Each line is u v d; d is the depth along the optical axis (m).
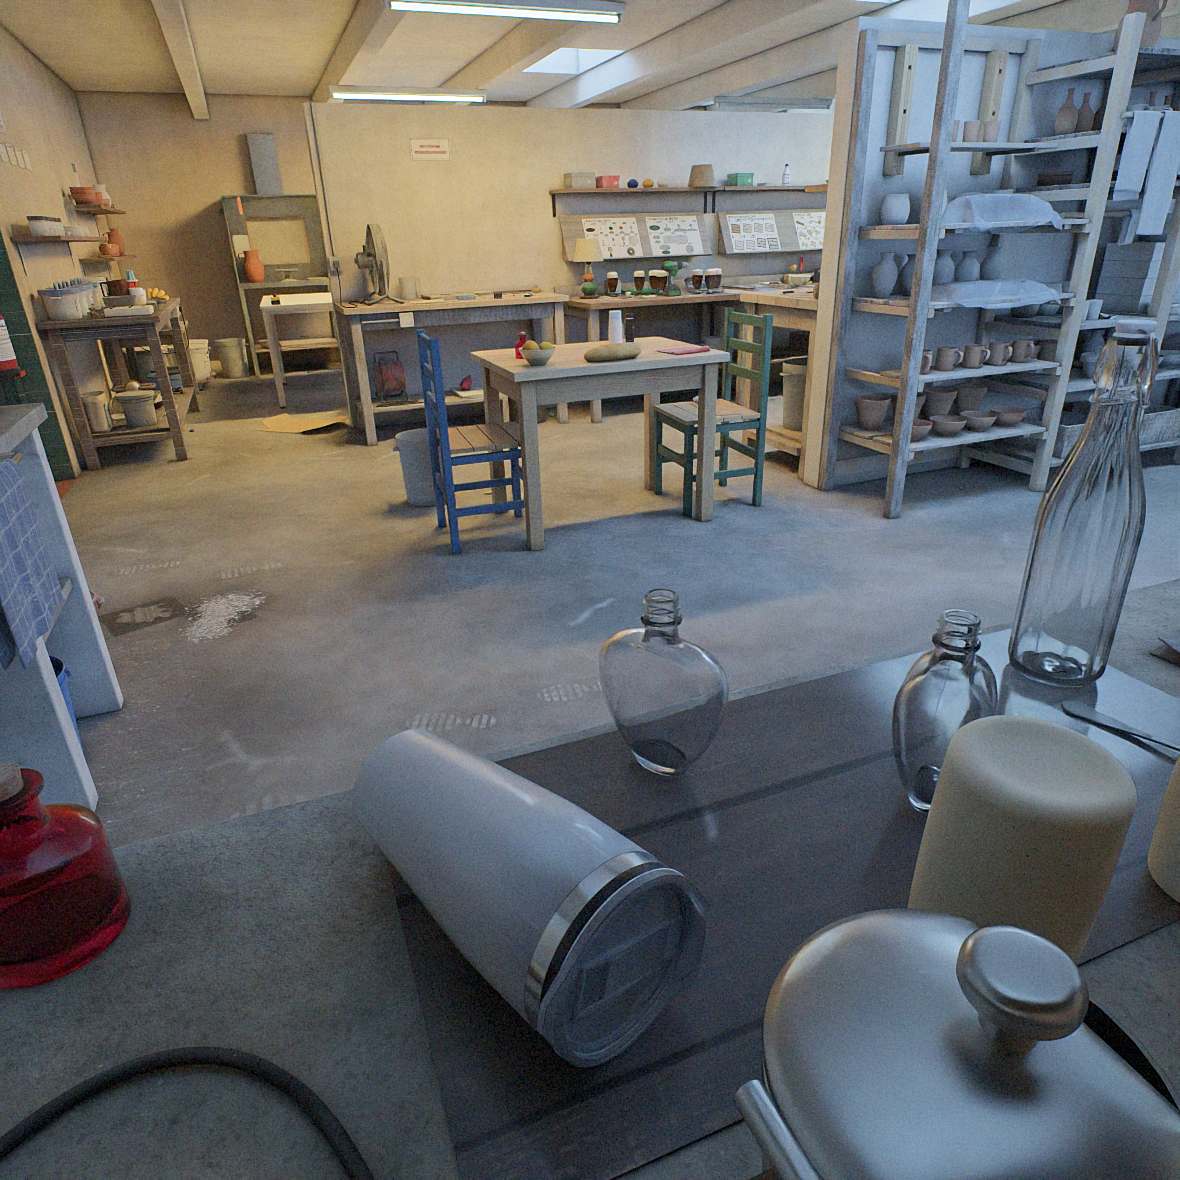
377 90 6.194
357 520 3.831
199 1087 0.347
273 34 5.431
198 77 5.662
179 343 6.197
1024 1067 0.161
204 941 0.419
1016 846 0.258
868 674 0.643
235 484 4.464
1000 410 3.892
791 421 4.458
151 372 6.834
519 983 0.326
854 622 2.698
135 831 1.844
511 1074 0.346
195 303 8.101
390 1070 0.351
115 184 7.504
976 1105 0.155
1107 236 4.160
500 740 2.131
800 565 3.162
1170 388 4.755
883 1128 0.153
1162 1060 0.345
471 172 5.330
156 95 7.373
